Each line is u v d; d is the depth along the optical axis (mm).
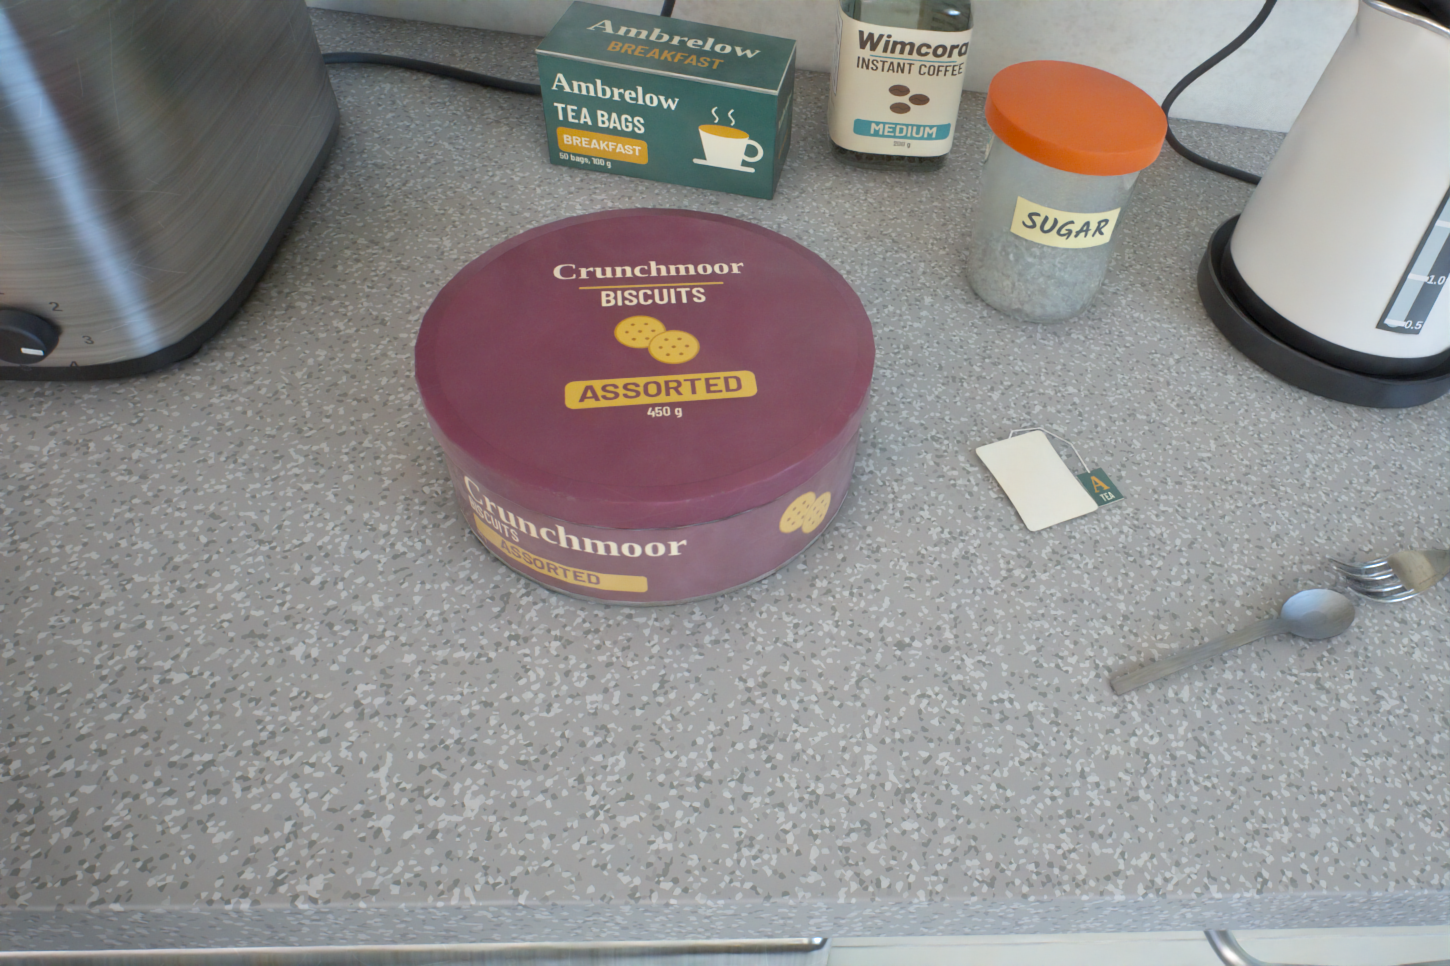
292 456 450
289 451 451
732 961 397
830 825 377
